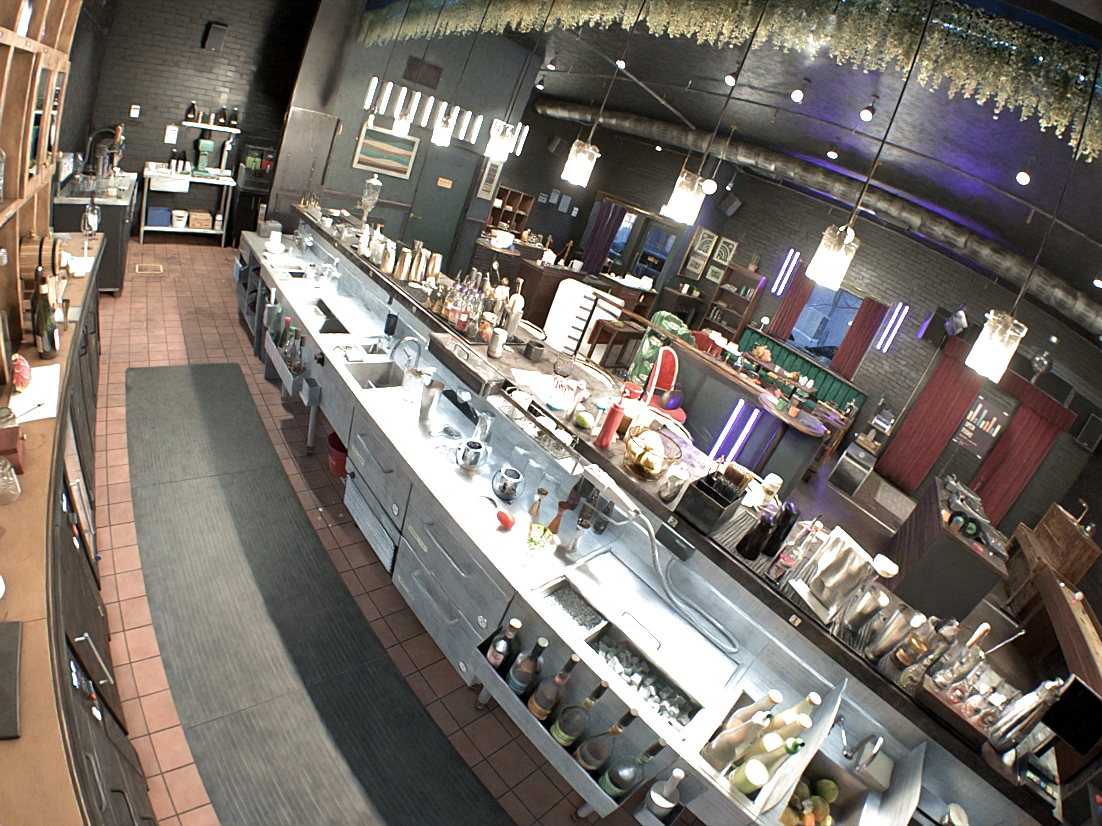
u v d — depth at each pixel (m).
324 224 3.256
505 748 1.565
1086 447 4.256
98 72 3.081
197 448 2.256
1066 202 2.144
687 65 3.889
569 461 1.668
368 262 2.723
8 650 0.453
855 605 1.171
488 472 1.820
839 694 1.113
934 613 2.937
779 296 7.669
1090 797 1.208
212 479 2.129
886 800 0.920
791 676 1.302
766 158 5.241
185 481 2.028
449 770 1.409
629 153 9.342
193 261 4.498
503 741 1.589
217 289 4.097
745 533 1.478
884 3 1.114
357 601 1.919
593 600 1.384
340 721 1.416
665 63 4.068
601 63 4.814
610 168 9.712
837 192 4.768
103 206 2.722
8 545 0.606
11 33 0.463
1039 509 4.995
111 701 0.867
